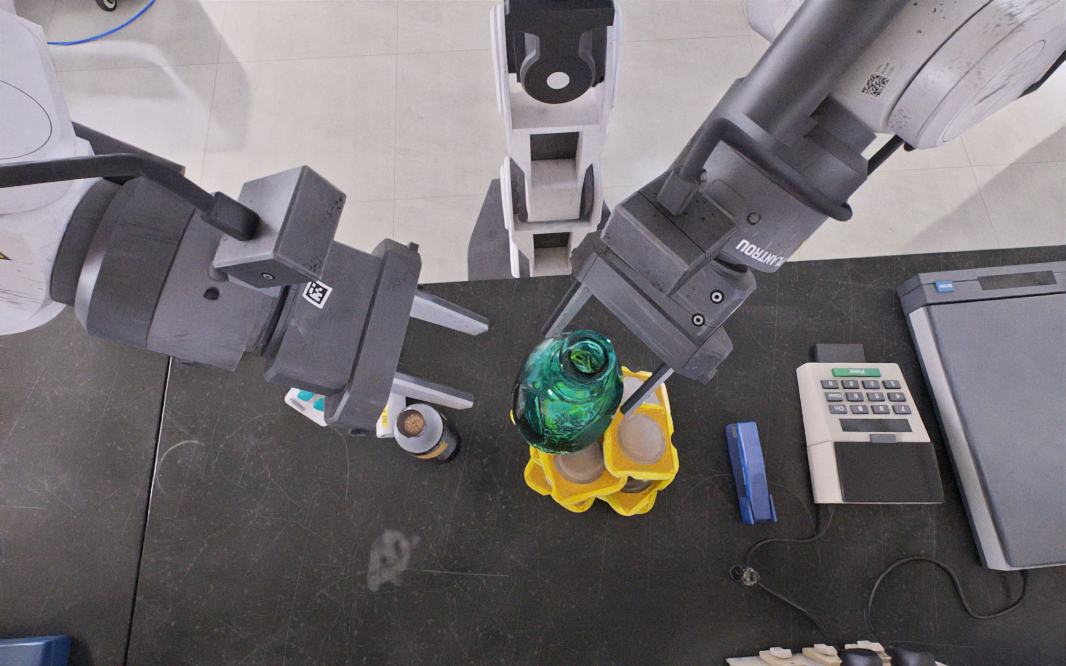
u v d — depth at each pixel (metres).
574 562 0.672
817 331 0.762
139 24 2.033
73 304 0.265
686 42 2.004
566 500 0.614
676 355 0.338
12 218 0.228
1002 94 0.257
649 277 0.240
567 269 1.327
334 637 0.648
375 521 0.687
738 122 0.276
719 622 0.652
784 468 0.706
